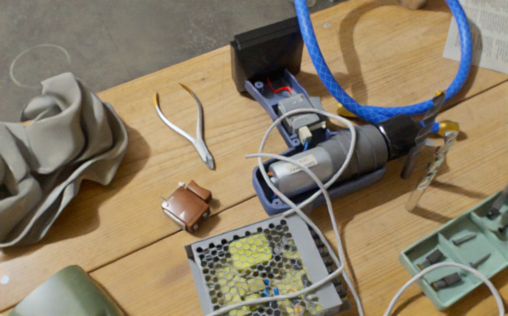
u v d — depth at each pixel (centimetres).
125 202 50.4
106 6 201.6
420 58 61.0
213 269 45.8
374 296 44.8
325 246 47.5
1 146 47.5
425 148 53.7
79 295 40.7
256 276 45.4
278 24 53.5
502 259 46.3
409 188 50.9
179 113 56.6
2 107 173.1
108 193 50.9
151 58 185.5
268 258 44.1
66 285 41.1
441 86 58.5
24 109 49.7
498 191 48.9
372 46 62.2
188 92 58.4
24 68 183.2
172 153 53.6
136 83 59.2
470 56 58.8
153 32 193.1
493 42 62.3
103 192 51.0
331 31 63.8
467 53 58.9
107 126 50.0
